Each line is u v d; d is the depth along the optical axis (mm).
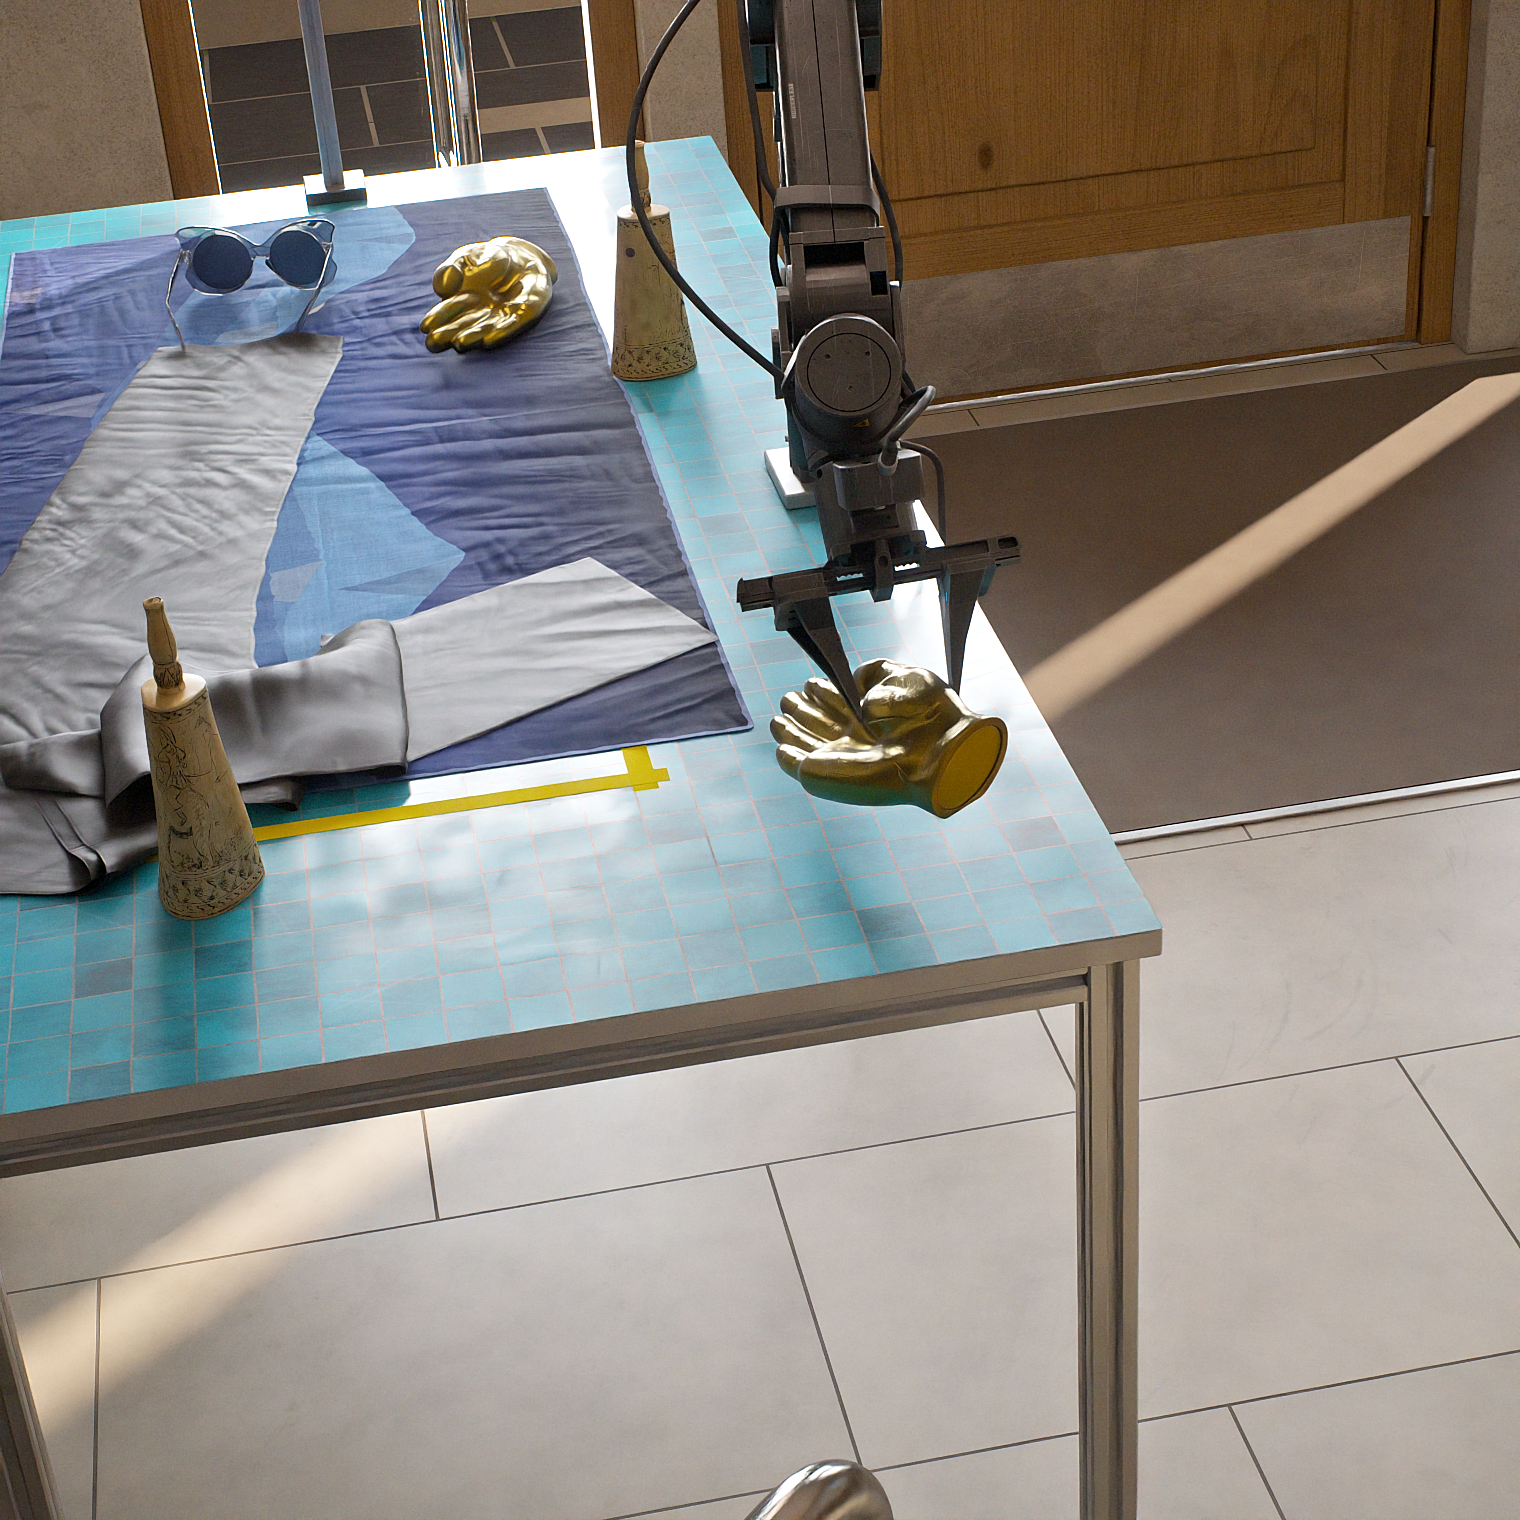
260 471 2220
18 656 1971
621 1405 2309
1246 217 3963
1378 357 4081
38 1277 2497
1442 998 2722
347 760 1783
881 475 1596
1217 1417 2254
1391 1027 2687
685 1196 2536
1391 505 3645
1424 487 3685
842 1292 2411
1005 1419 2267
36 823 1771
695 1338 2373
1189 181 3934
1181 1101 2609
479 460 2217
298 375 2387
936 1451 2241
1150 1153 2547
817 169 1737
